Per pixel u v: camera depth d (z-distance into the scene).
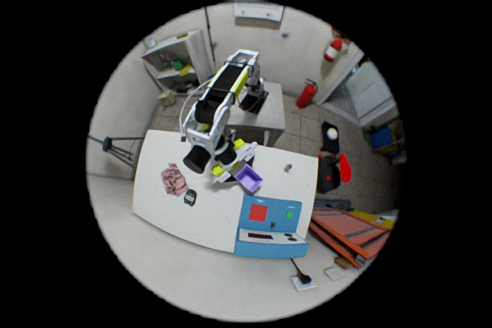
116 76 0.419
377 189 1.258
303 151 1.318
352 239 0.359
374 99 0.944
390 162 1.312
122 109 0.738
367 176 1.296
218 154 0.330
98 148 0.499
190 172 0.502
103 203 0.286
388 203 1.199
